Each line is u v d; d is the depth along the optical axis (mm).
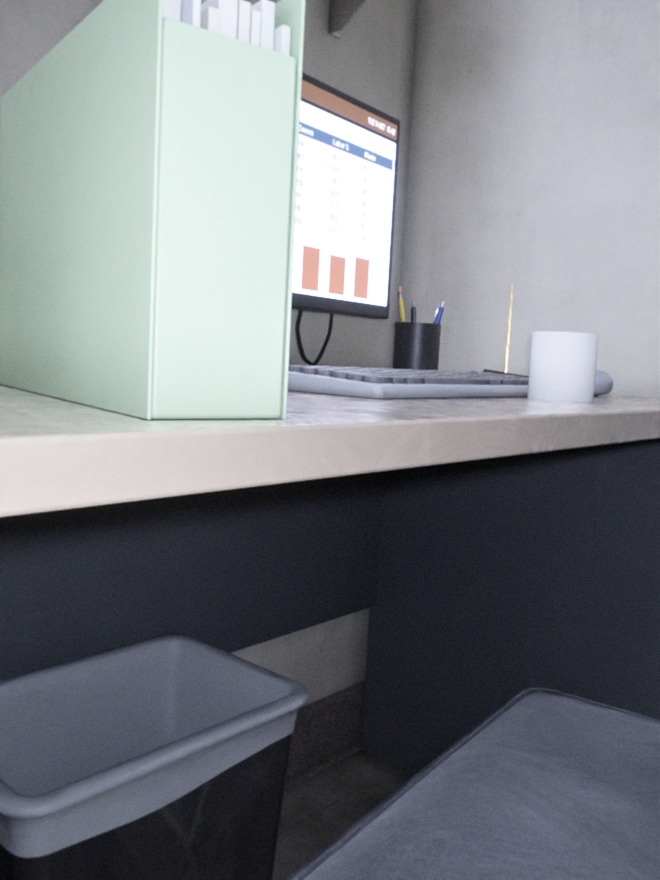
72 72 467
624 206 1246
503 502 1345
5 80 927
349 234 1165
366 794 1416
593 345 864
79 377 467
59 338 496
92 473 318
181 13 392
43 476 302
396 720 1518
